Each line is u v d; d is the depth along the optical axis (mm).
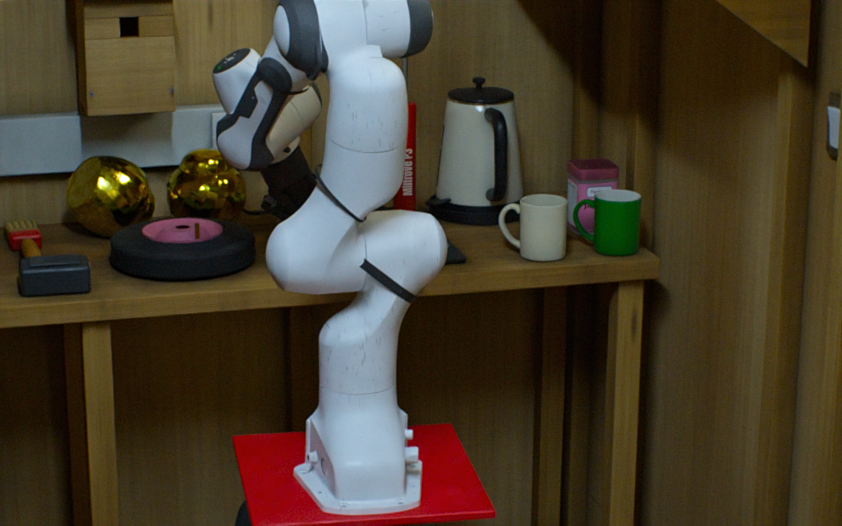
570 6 3726
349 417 2849
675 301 3448
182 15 3545
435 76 3697
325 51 2672
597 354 3860
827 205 2849
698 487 3400
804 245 2924
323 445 2852
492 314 3861
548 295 3778
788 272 2930
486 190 3538
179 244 3246
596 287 3840
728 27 3144
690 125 3327
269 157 3038
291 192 3251
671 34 3378
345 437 2832
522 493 3987
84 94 3393
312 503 2830
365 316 2836
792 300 2945
